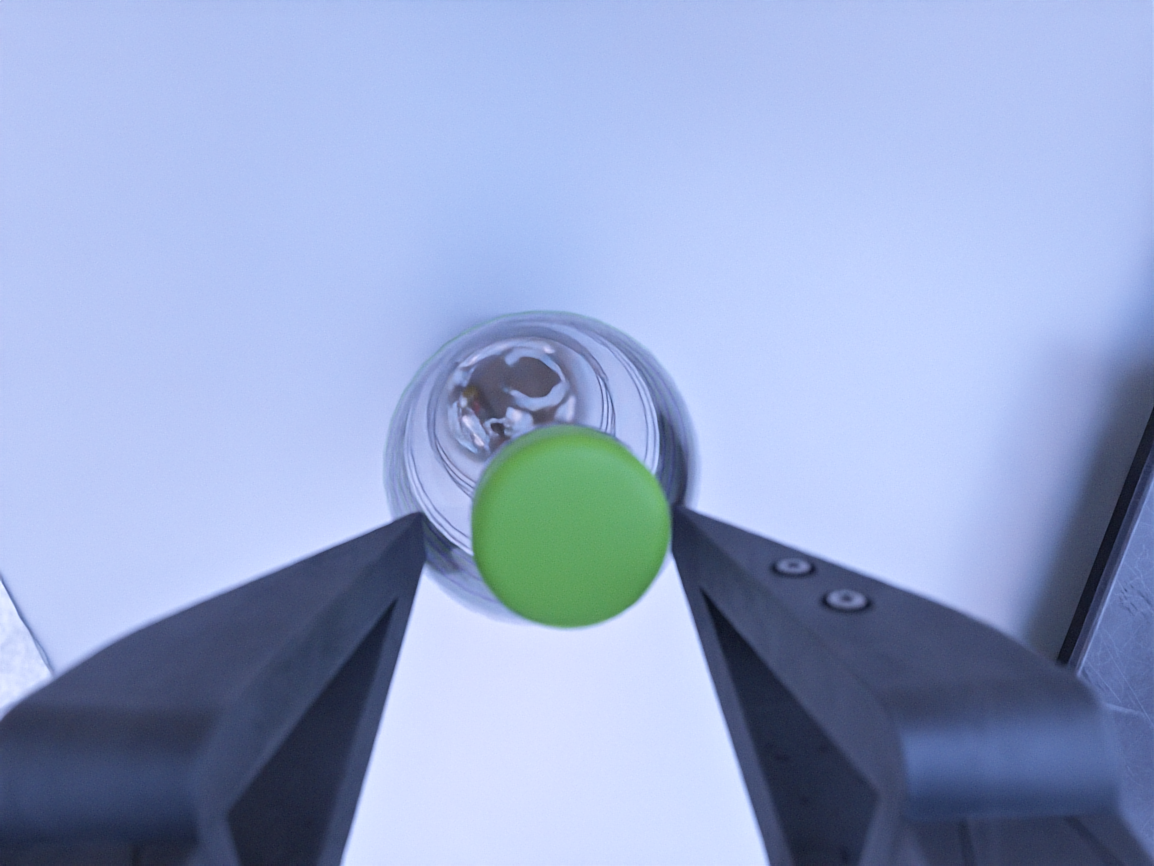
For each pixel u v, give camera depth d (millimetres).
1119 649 303
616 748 338
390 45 290
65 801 67
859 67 309
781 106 308
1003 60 314
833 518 333
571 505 111
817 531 333
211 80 286
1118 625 301
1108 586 300
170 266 293
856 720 77
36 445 297
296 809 102
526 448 111
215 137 289
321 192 295
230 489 307
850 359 324
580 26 296
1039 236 325
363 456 310
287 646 85
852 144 312
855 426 329
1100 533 347
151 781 67
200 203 291
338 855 104
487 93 296
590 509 112
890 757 71
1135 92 321
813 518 332
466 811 335
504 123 298
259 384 302
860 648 82
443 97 295
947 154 317
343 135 293
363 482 311
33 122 282
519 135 299
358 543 122
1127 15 316
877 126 312
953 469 336
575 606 114
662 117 304
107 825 67
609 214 307
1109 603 300
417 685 325
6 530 300
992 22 311
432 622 322
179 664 80
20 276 289
